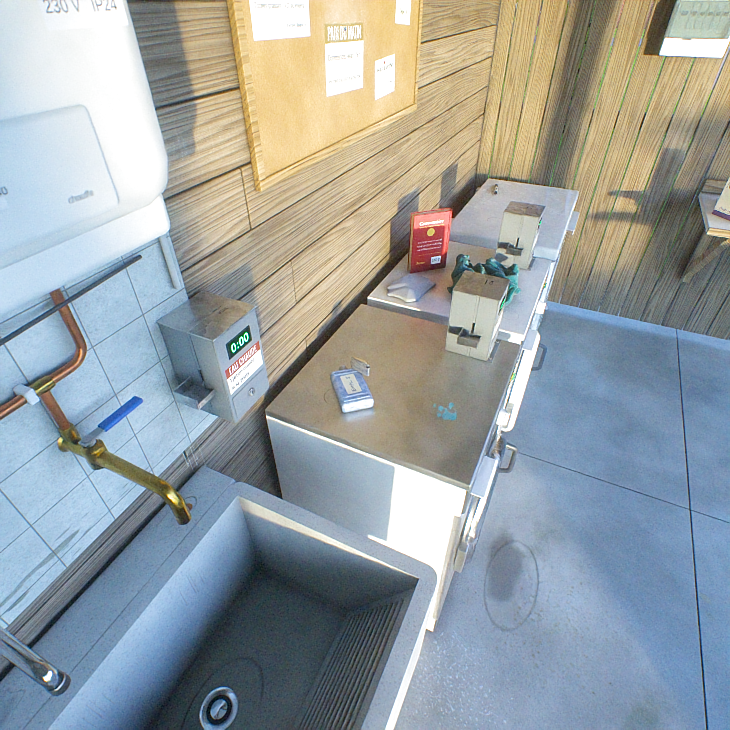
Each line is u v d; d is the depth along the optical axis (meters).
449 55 1.907
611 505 1.990
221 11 0.814
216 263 0.981
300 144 1.114
